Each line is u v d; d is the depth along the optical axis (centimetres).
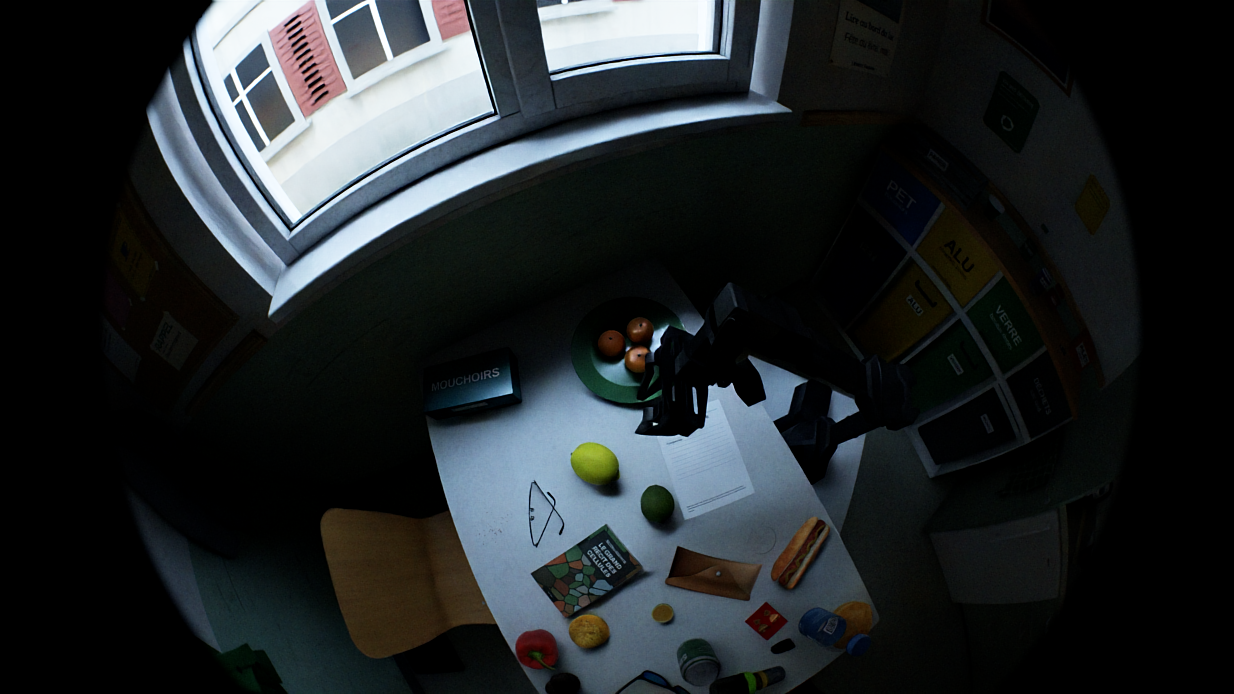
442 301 66.7
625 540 52.7
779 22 43.0
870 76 57.8
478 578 48.5
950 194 66.6
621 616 44.8
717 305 32.9
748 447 60.0
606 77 46.9
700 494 56.1
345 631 58.4
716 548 50.6
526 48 36.8
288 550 59.9
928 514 96.5
